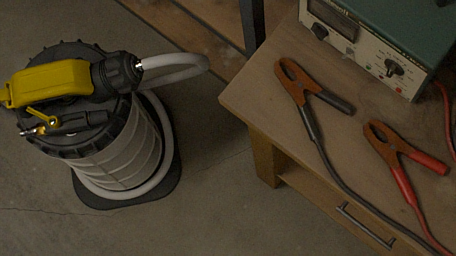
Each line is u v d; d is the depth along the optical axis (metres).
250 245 2.145
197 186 2.199
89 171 1.895
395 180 1.252
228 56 2.155
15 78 1.547
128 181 2.085
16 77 1.545
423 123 1.283
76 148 1.620
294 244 2.136
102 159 1.782
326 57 1.326
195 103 2.263
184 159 2.222
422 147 1.273
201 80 2.280
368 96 1.303
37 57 1.670
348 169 1.273
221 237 2.157
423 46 1.104
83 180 2.167
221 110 2.252
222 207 2.178
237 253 2.142
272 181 2.058
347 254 2.118
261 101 1.314
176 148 2.219
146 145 1.981
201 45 2.170
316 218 2.150
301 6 1.255
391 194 1.257
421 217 1.231
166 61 1.555
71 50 1.668
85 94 1.560
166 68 2.298
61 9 2.375
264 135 1.316
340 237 2.132
